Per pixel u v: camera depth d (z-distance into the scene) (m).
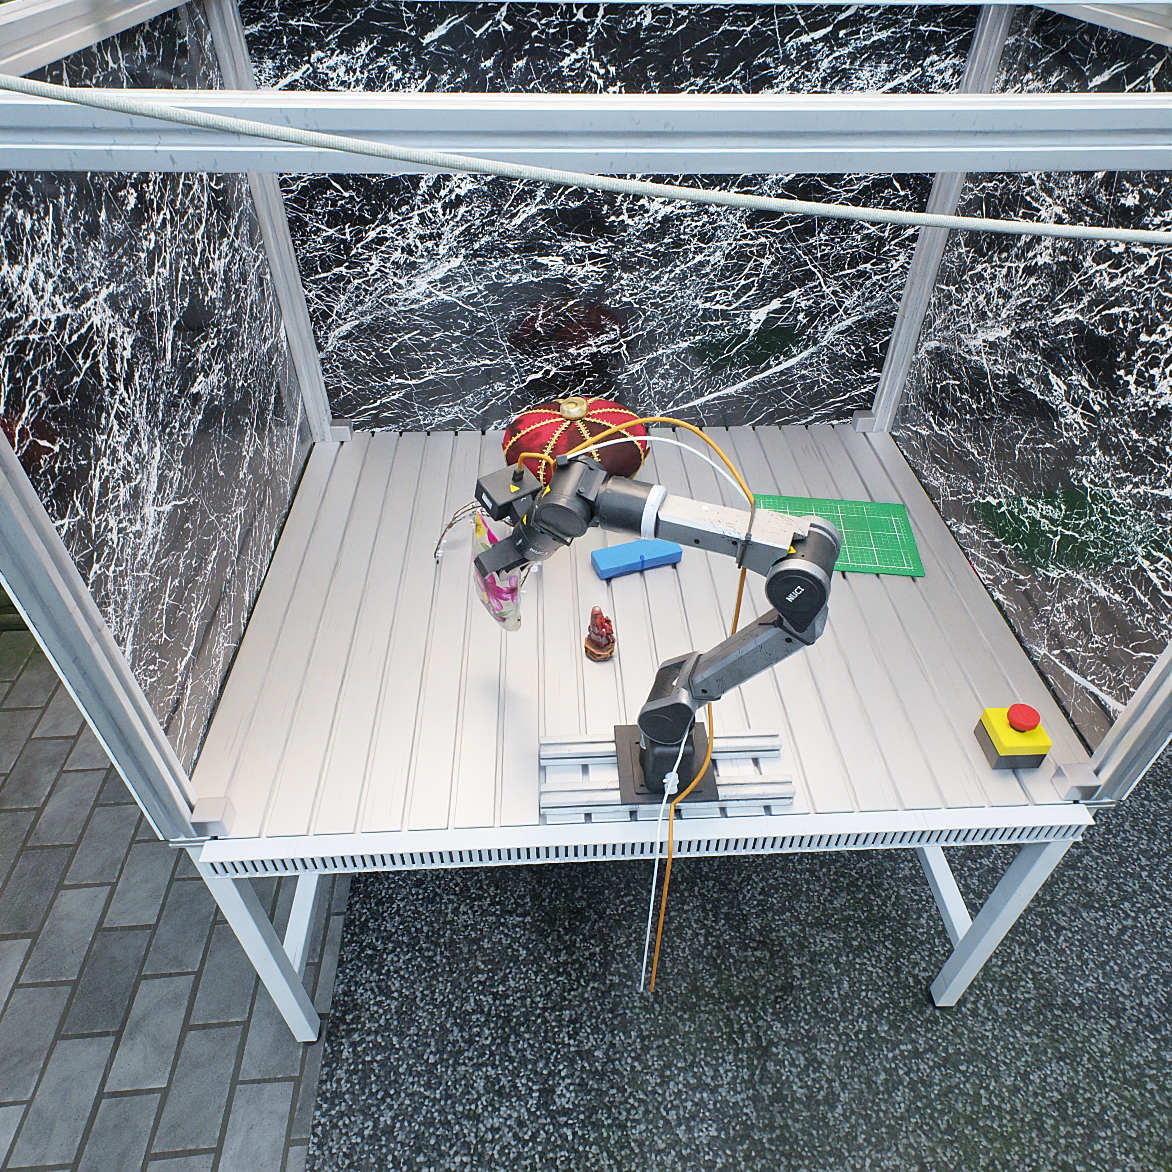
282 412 1.572
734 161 0.564
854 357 1.757
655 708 0.988
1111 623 1.134
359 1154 1.423
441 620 1.369
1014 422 1.354
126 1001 1.607
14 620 2.312
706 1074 1.522
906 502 1.642
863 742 1.194
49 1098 1.483
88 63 0.937
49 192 0.854
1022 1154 1.439
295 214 1.505
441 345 1.686
